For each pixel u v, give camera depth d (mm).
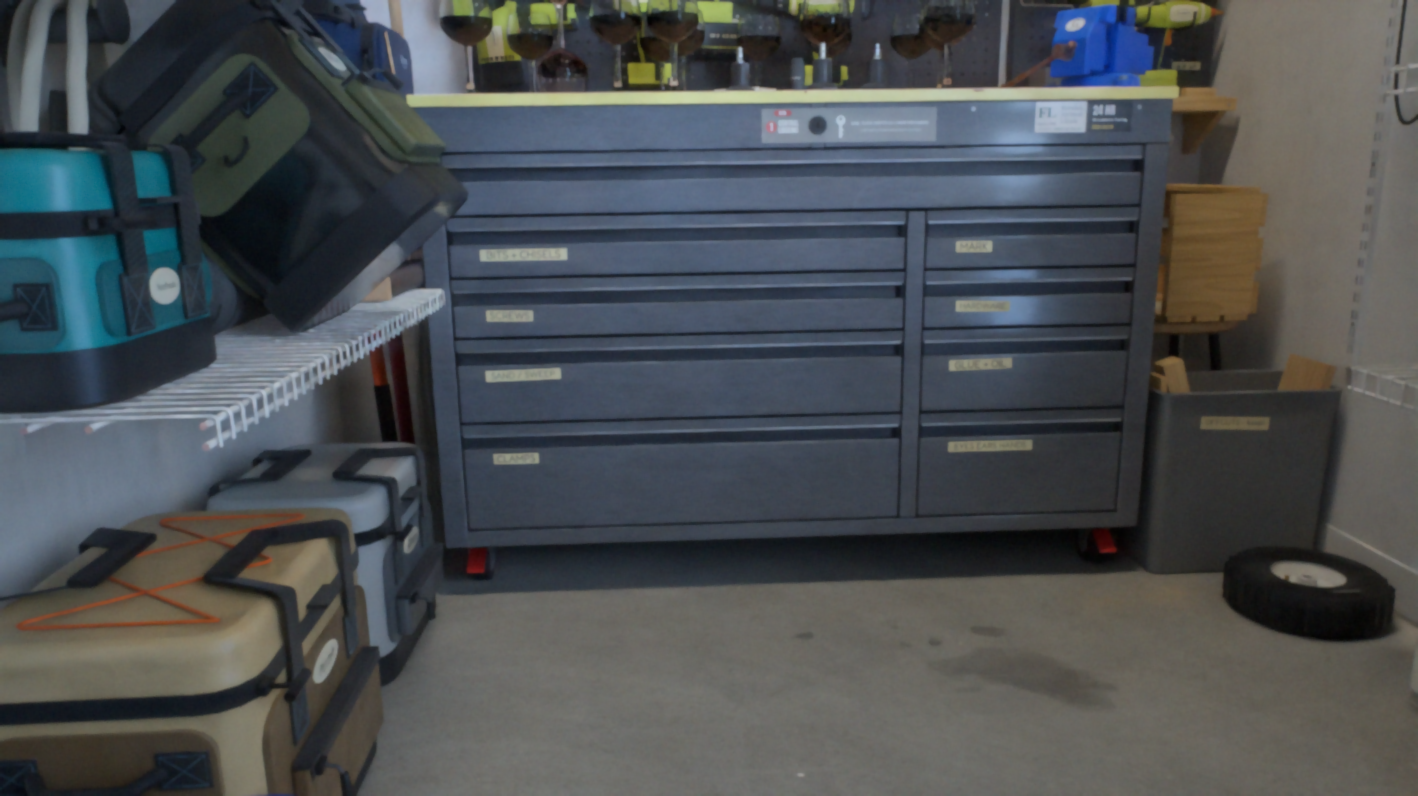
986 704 1477
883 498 1868
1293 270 2037
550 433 1808
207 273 1038
